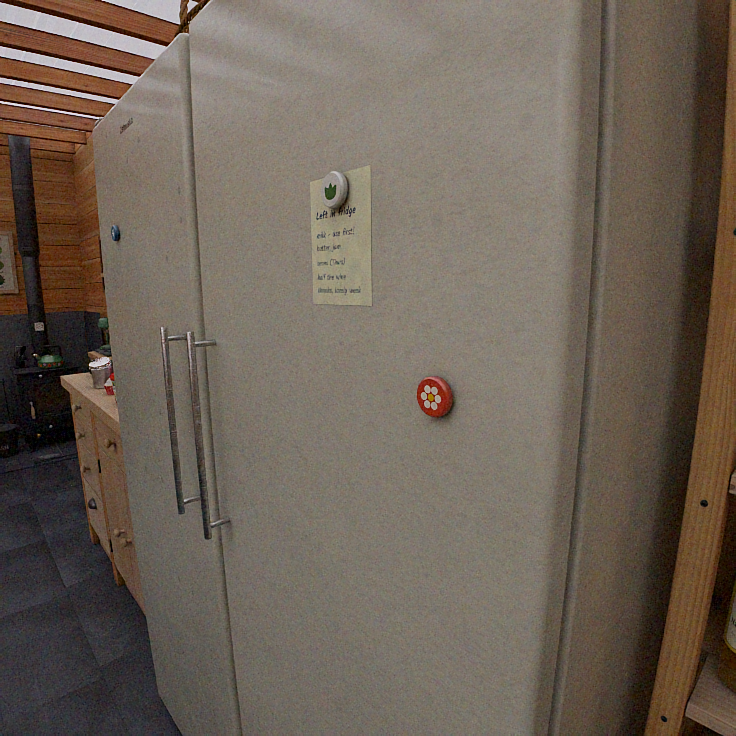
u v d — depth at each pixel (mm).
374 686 529
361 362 470
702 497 508
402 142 392
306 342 536
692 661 533
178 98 710
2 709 1366
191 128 716
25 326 3913
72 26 1922
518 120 314
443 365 393
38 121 3006
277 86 514
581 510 386
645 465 499
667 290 474
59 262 4055
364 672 541
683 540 528
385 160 410
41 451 3678
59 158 3939
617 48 324
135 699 1435
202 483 728
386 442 458
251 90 554
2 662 1556
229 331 676
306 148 489
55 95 2705
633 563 523
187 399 836
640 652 628
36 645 1647
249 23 539
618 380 401
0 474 3233
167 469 980
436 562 429
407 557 458
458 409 387
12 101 2573
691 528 520
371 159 422
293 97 495
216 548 845
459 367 381
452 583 417
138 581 1692
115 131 964
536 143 307
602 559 439
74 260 4136
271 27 508
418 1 359
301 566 614
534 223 317
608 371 381
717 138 566
